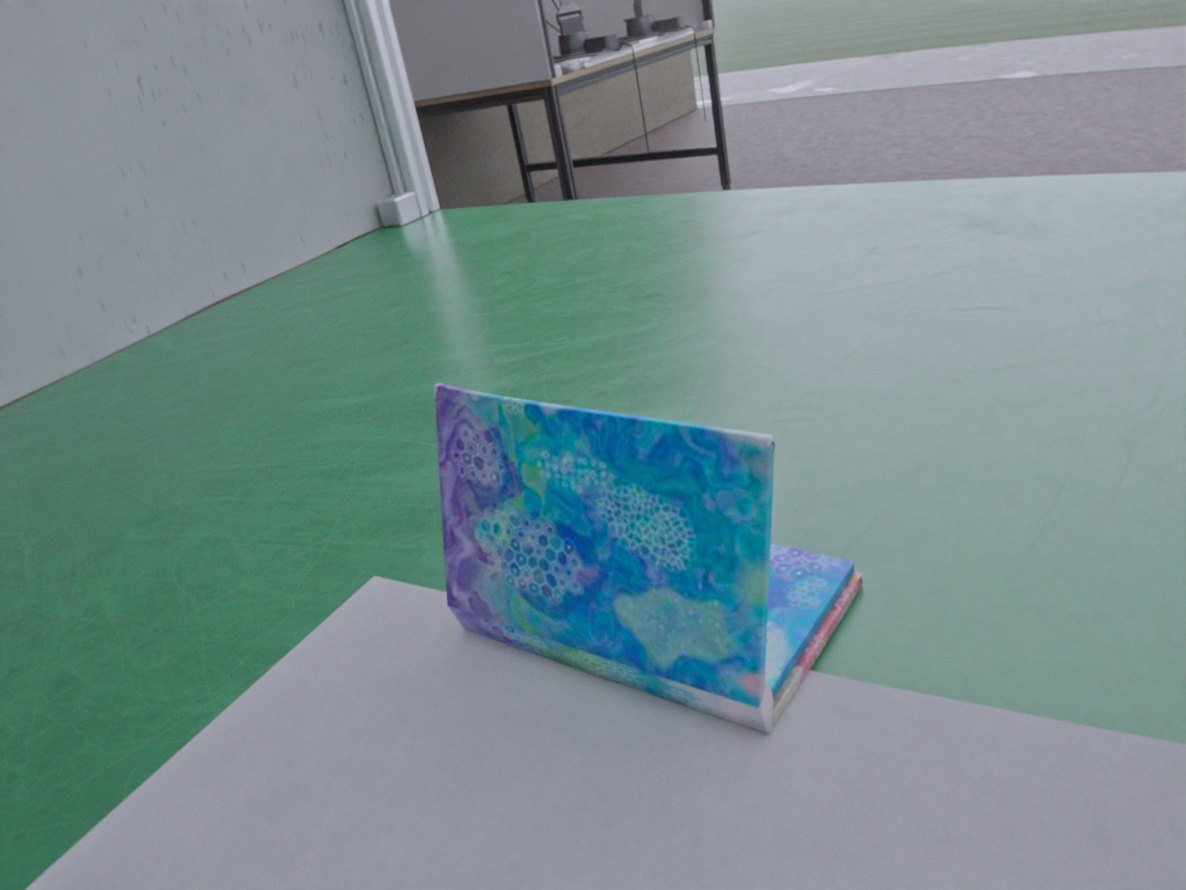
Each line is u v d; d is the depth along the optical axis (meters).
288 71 0.769
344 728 0.243
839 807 0.191
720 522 0.201
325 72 0.806
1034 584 0.243
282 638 0.286
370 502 0.360
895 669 0.225
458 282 0.637
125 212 0.650
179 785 0.233
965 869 0.171
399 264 0.722
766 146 5.419
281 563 0.329
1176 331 0.365
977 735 0.201
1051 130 4.529
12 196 0.574
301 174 0.790
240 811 0.221
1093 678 0.209
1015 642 0.225
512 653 0.259
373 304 0.627
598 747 0.220
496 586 0.251
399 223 0.864
